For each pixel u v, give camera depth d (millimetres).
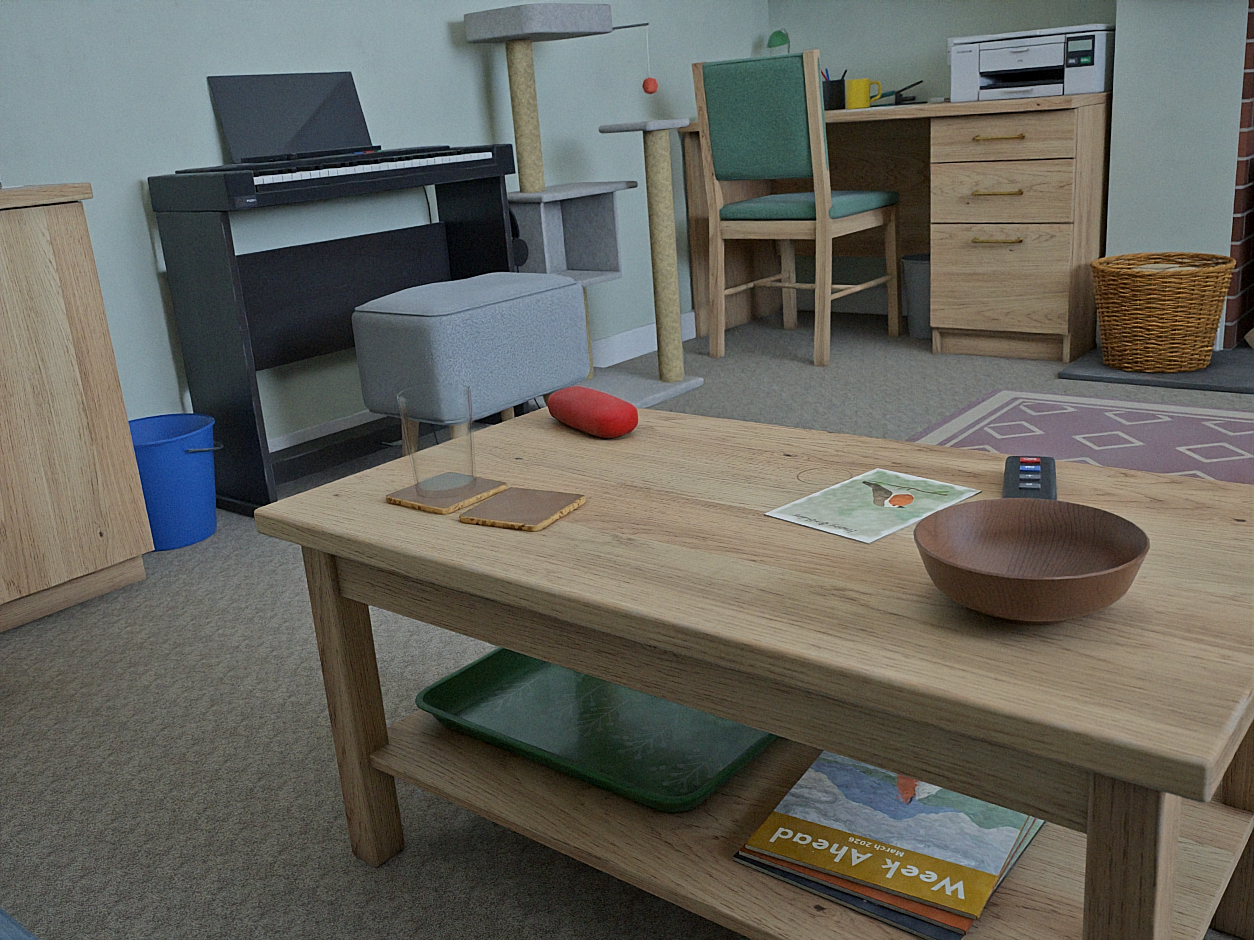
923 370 3394
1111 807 715
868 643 807
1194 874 984
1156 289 2984
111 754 1602
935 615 842
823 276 3475
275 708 1694
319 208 2863
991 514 901
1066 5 3614
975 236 3391
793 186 4306
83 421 2047
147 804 1473
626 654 967
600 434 1352
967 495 1076
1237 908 1093
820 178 3398
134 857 1365
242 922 1237
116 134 2449
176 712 1706
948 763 794
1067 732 687
